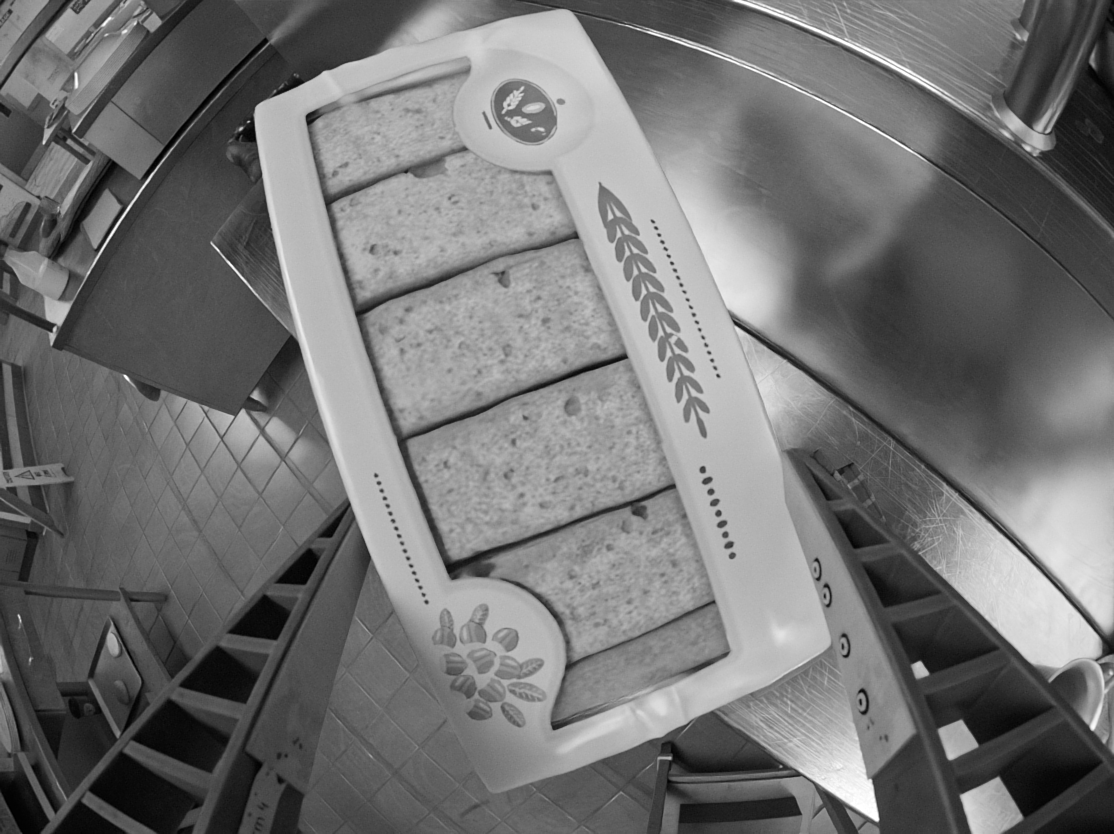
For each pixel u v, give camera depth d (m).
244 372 1.502
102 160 0.973
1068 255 0.136
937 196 0.182
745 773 0.946
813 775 0.356
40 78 2.392
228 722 0.067
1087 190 0.111
